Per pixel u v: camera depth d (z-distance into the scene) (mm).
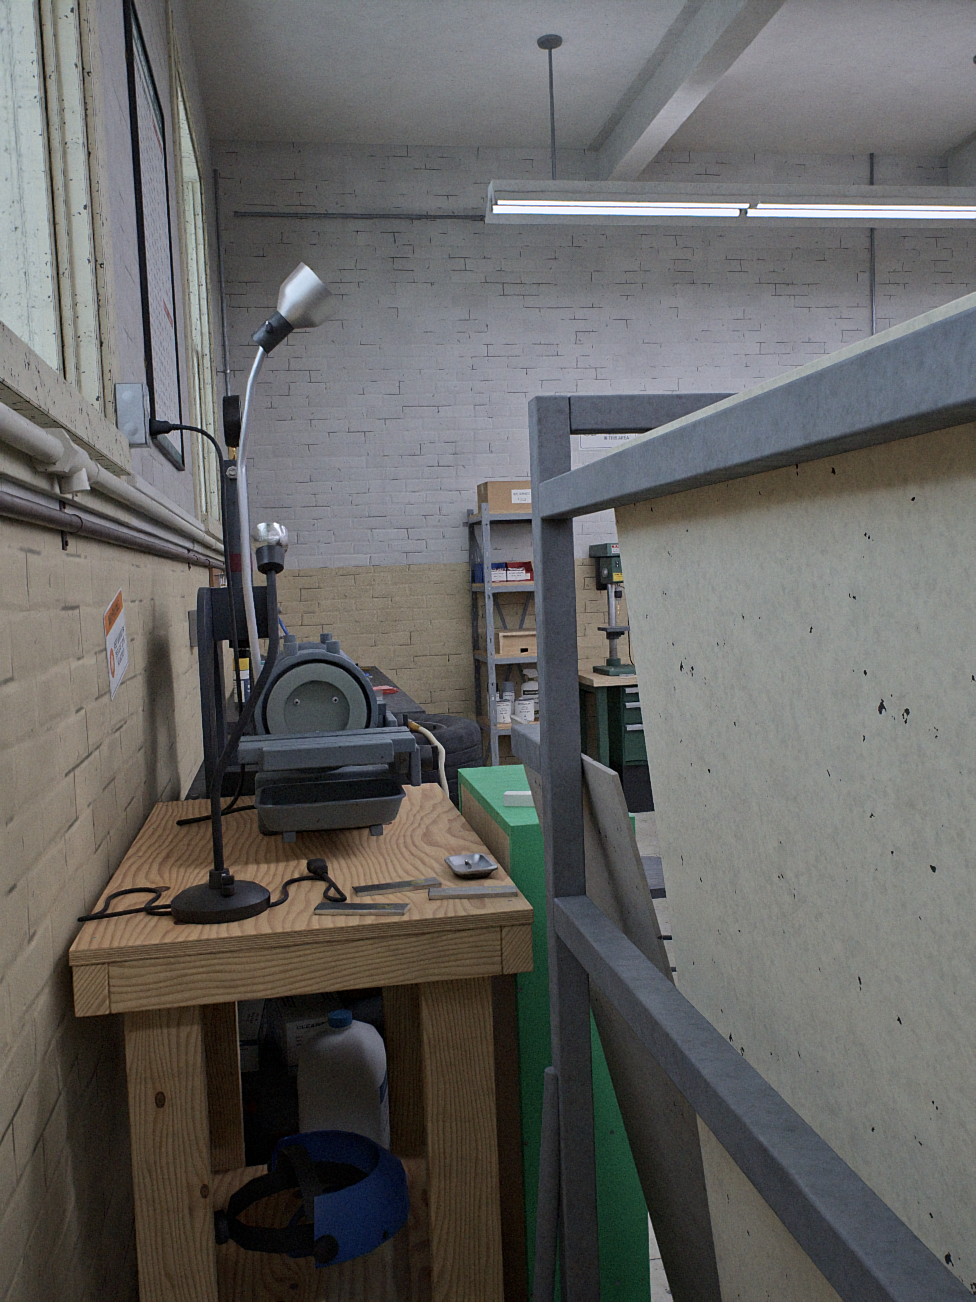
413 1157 2091
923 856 567
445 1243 1435
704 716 846
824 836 676
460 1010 1421
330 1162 1640
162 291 2880
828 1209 566
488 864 1525
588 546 6556
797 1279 843
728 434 630
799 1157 616
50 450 1168
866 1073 671
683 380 6594
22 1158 1103
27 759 1202
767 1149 629
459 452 6398
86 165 1815
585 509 968
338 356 6255
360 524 6328
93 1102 1473
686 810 923
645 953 1105
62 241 1793
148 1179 1368
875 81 5691
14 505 1094
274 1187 1623
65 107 1795
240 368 6171
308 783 1764
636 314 6524
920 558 527
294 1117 2561
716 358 6620
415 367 6329
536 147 6365
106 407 1860
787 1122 655
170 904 1386
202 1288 1387
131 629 2046
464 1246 1440
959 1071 567
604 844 1144
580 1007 1143
